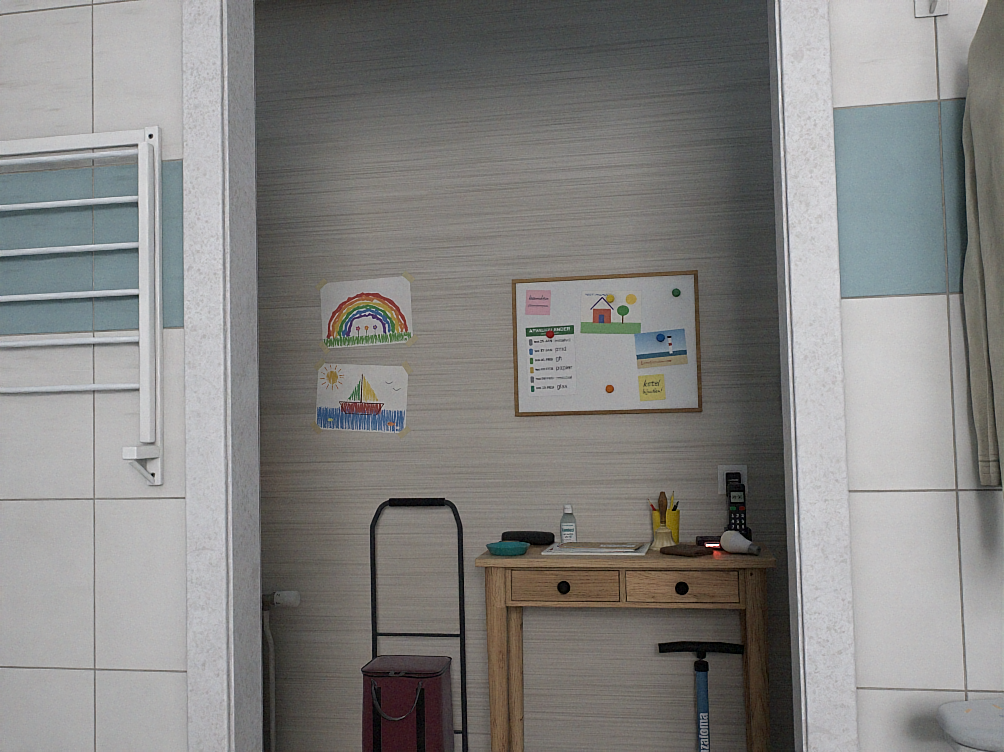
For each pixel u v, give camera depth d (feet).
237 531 4.614
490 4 9.884
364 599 9.856
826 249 4.084
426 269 9.886
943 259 4.035
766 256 9.280
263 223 10.231
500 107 9.818
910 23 4.100
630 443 9.438
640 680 9.324
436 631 9.707
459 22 9.935
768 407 9.217
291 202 10.184
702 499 9.291
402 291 9.919
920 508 4.010
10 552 4.761
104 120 4.769
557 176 9.682
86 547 4.688
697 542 8.654
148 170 4.595
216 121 4.616
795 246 4.107
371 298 9.975
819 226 4.093
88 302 4.742
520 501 9.609
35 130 4.836
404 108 10.003
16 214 4.835
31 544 4.742
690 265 9.406
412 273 9.912
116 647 4.637
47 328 4.777
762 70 9.361
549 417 9.593
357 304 10.000
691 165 9.446
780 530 9.149
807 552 4.045
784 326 4.232
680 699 9.249
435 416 9.803
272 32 10.306
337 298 10.043
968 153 3.860
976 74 3.747
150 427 4.539
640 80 9.572
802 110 4.126
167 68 4.719
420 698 8.615
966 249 4.021
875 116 4.109
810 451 4.061
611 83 9.623
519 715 9.229
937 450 4.008
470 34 9.908
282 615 10.008
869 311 4.080
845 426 4.045
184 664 4.570
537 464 9.594
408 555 9.793
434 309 9.853
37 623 4.718
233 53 4.736
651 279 9.443
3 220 4.847
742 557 8.130
